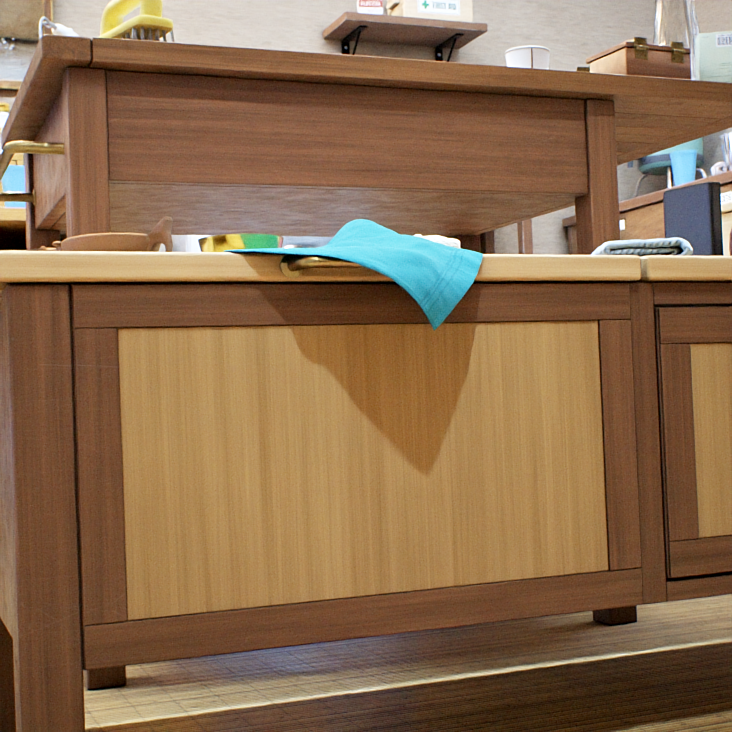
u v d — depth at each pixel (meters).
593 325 1.050
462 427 1.000
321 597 0.950
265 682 1.361
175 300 0.914
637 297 1.068
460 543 0.995
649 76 1.679
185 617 0.907
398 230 1.915
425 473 0.986
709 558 1.082
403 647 1.520
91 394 0.888
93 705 1.288
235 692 1.320
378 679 1.354
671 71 1.696
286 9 3.487
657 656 1.413
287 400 0.945
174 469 0.911
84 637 0.880
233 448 0.928
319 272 0.951
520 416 1.020
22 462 0.869
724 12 3.713
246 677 1.391
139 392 0.903
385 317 0.976
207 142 1.434
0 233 2.860
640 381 1.066
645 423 1.066
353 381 0.966
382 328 0.977
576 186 1.617
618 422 1.053
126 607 0.892
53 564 0.875
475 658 1.441
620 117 1.749
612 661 1.397
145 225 1.753
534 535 1.021
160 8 1.423
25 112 1.581
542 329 1.031
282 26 3.481
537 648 1.486
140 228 1.781
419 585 0.981
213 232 1.855
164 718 1.224
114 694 1.331
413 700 1.256
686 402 1.080
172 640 0.903
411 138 1.531
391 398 0.978
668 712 1.170
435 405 0.992
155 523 0.904
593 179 1.620
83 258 0.885
